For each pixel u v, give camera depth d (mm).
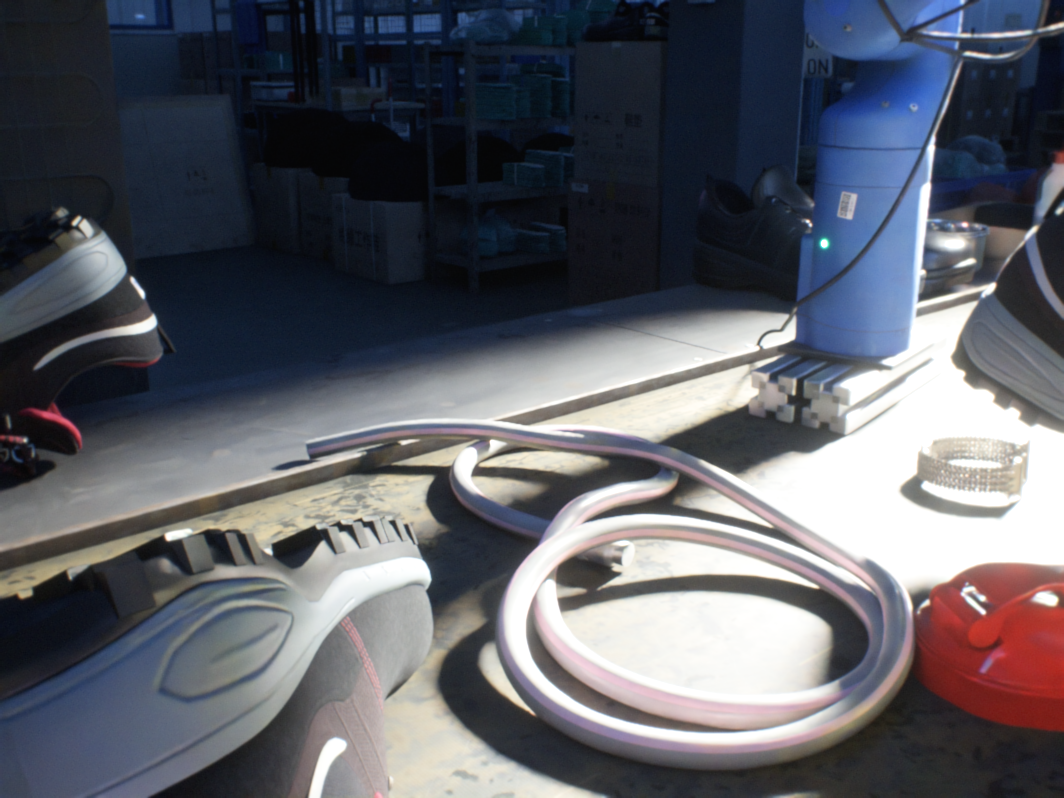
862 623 583
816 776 460
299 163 5913
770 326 1220
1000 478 736
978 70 10670
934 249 1330
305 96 7276
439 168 5243
